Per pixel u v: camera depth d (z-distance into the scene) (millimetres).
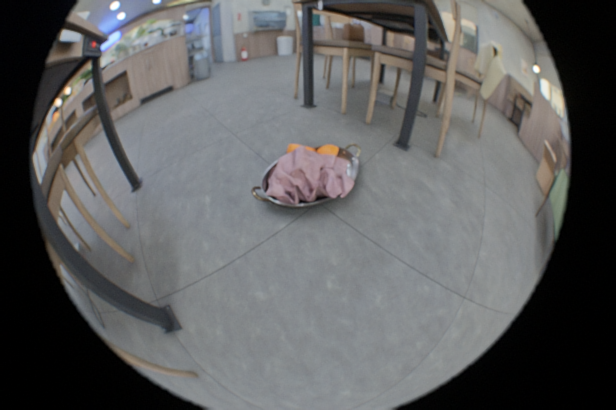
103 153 852
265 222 492
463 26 3029
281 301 306
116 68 1263
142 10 2135
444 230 401
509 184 451
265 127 961
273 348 199
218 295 301
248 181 631
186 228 454
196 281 321
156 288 262
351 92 1467
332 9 921
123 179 613
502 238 257
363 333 218
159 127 1097
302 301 306
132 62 1458
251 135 897
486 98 665
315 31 4522
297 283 345
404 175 624
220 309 270
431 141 822
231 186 610
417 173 627
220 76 2530
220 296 300
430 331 153
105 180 588
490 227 331
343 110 1064
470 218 402
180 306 245
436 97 1351
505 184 464
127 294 117
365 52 996
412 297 265
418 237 407
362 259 385
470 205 447
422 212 476
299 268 378
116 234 354
